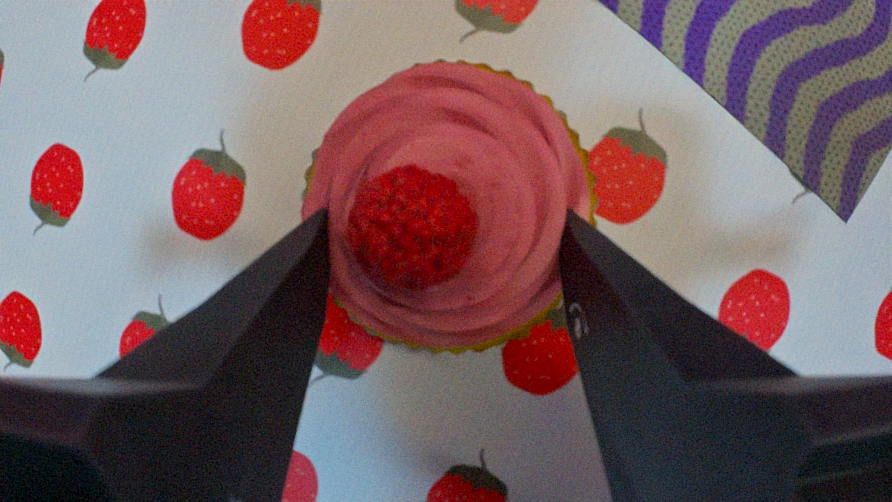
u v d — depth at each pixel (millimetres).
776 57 164
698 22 164
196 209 173
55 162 174
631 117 168
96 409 50
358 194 98
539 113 130
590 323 107
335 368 175
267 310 92
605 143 168
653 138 168
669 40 164
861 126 164
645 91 167
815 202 167
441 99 117
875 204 166
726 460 65
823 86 163
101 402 51
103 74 172
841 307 169
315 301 114
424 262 95
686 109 167
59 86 172
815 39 163
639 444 89
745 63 164
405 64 169
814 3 162
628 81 167
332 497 178
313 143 171
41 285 177
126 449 55
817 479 52
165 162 173
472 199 105
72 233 175
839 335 169
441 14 167
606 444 103
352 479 177
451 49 168
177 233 174
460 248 100
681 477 76
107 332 177
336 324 174
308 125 171
